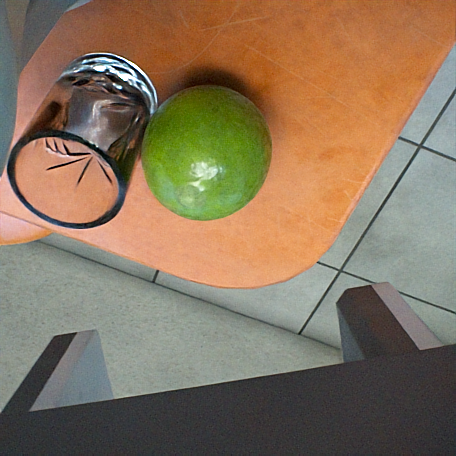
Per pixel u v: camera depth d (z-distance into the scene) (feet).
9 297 4.628
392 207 4.390
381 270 4.707
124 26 1.138
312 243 1.351
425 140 4.074
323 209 1.299
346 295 0.421
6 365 4.316
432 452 0.176
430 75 1.115
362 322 0.371
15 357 4.369
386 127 1.179
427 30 1.067
